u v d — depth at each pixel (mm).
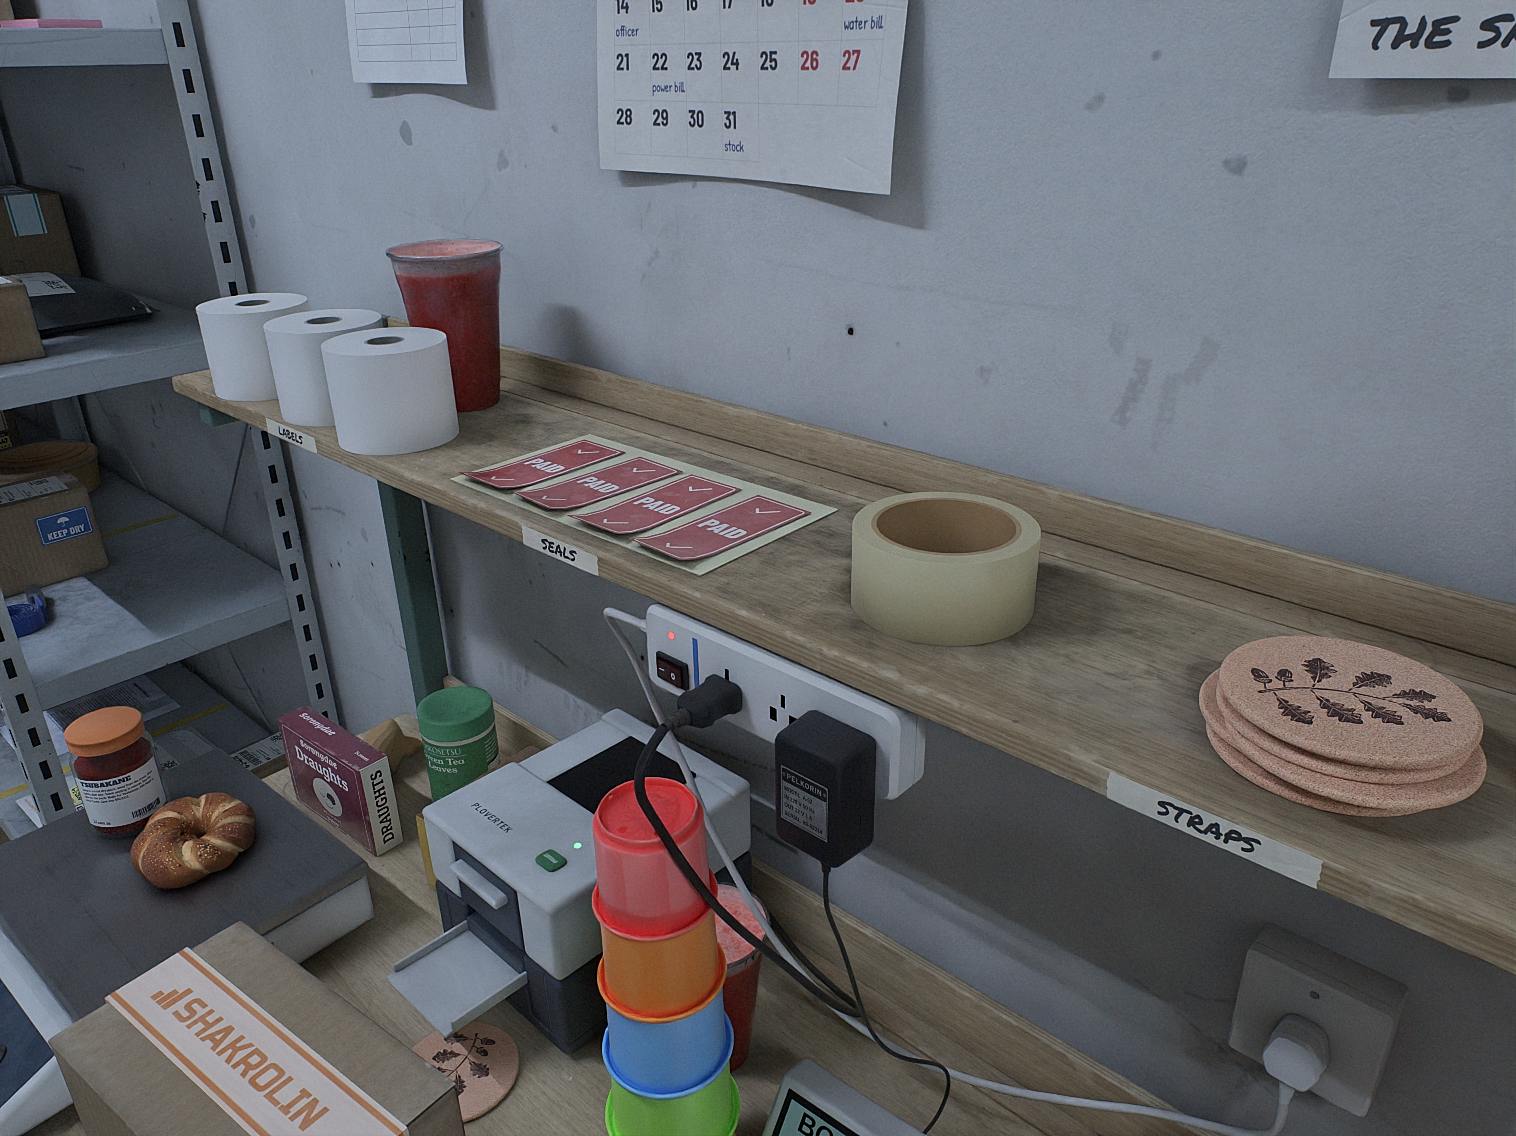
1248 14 563
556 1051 935
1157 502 683
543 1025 935
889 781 572
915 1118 872
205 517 1867
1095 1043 865
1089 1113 855
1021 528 602
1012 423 735
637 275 939
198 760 1189
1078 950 846
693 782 830
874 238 763
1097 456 701
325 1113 520
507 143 1000
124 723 1055
